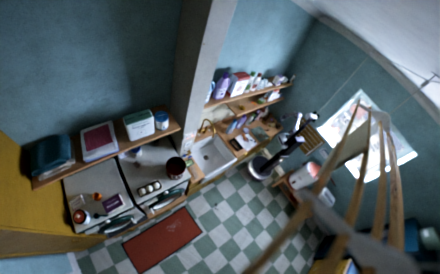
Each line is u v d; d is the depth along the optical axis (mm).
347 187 2013
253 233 2387
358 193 271
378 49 980
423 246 834
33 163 634
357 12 536
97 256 1574
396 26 344
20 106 528
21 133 617
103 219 1062
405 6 210
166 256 1876
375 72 1232
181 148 1627
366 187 1725
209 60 879
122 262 1648
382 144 487
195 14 682
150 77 1055
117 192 1230
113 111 1070
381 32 534
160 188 1338
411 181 1142
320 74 1858
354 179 1881
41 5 328
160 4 663
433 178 912
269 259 178
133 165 1423
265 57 1681
